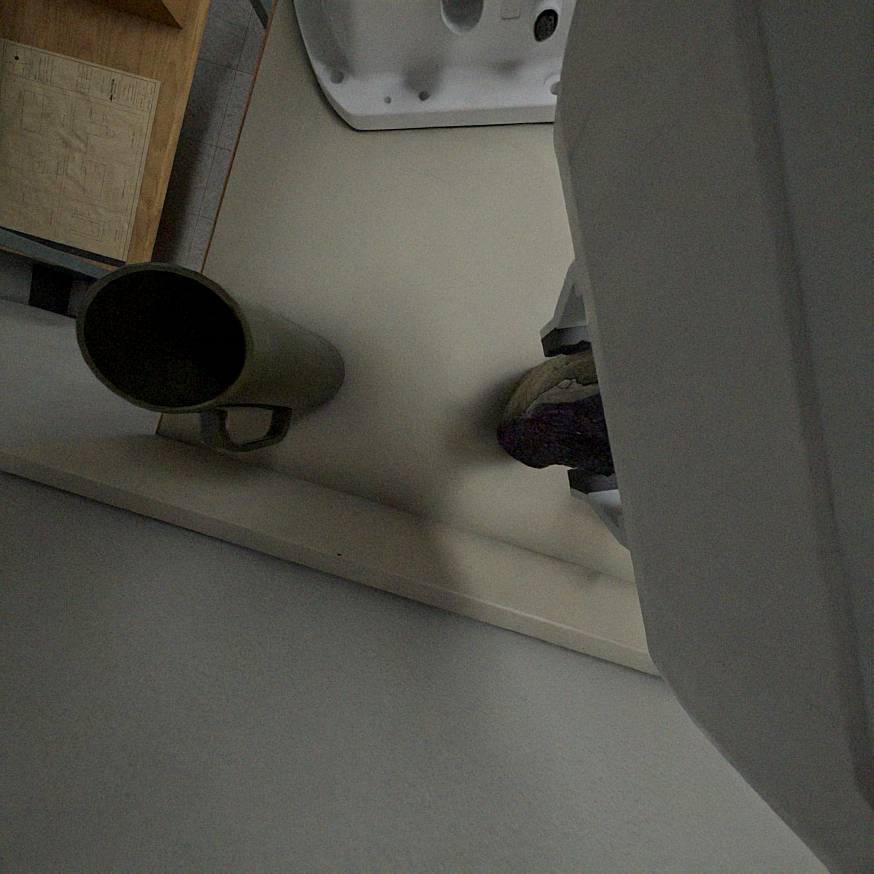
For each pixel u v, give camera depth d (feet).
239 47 2.971
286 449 0.729
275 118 0.577
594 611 0.545
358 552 0.507
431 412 0.679
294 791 0.240
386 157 0.576
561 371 0.403
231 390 0.376
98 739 0.236
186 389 0.494
